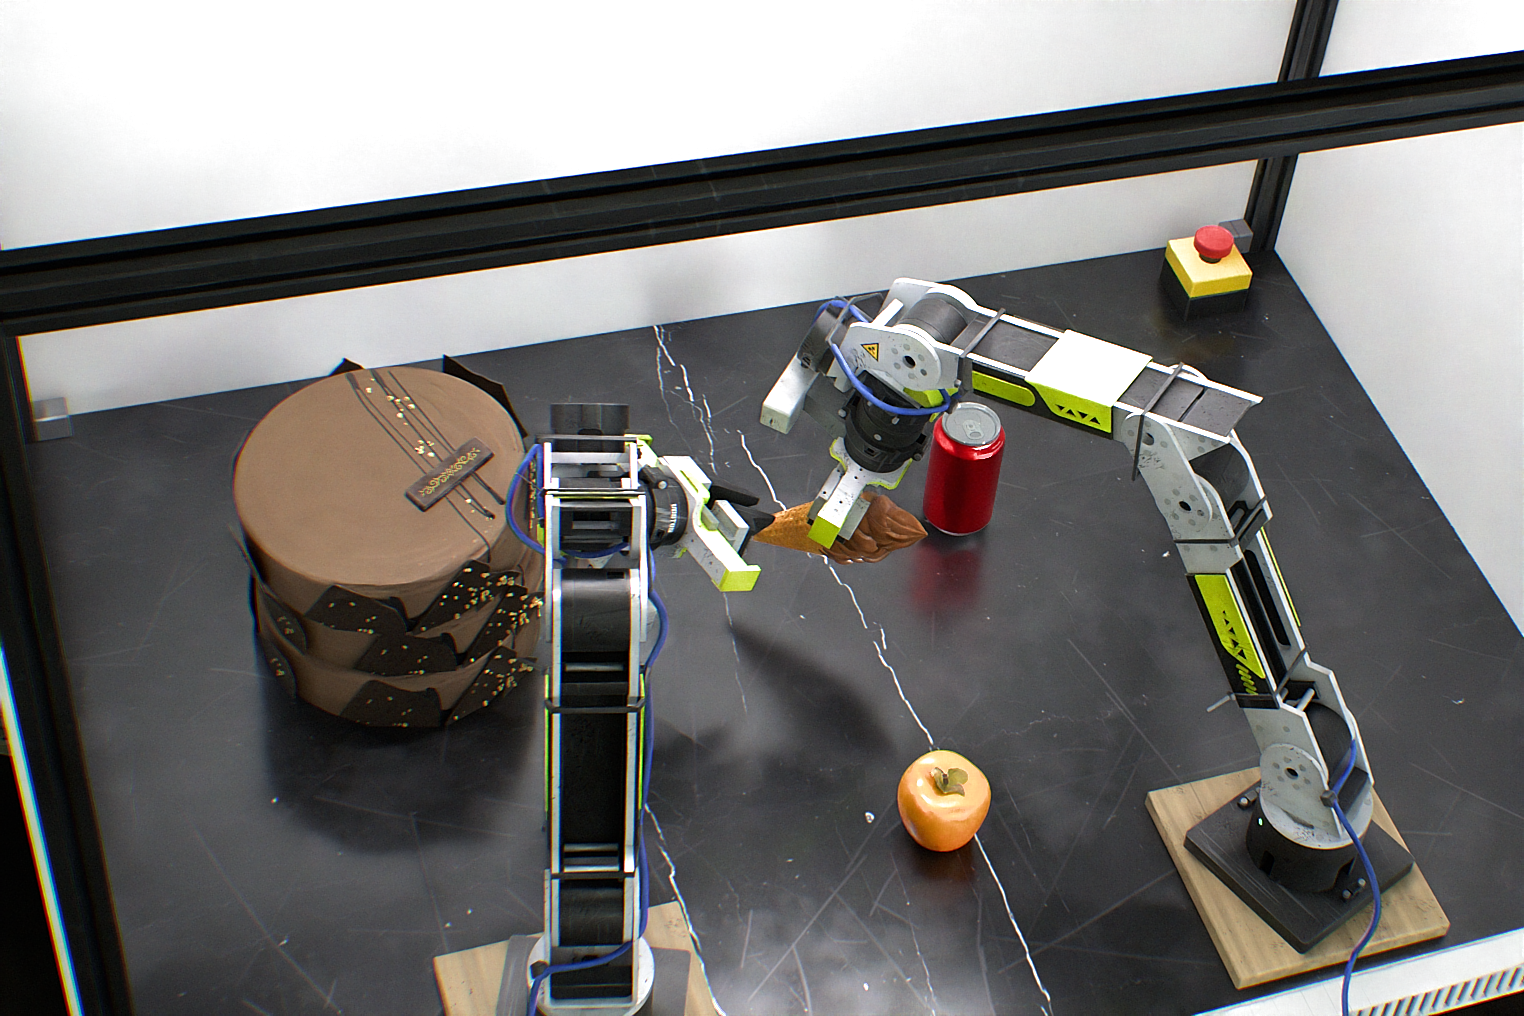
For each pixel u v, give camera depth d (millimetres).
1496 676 2430
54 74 2159
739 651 2328
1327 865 2164
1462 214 2441
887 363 2070
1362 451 2617
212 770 2164
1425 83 1476
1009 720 2315
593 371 2549
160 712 2198
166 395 2442
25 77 2151
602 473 2457
